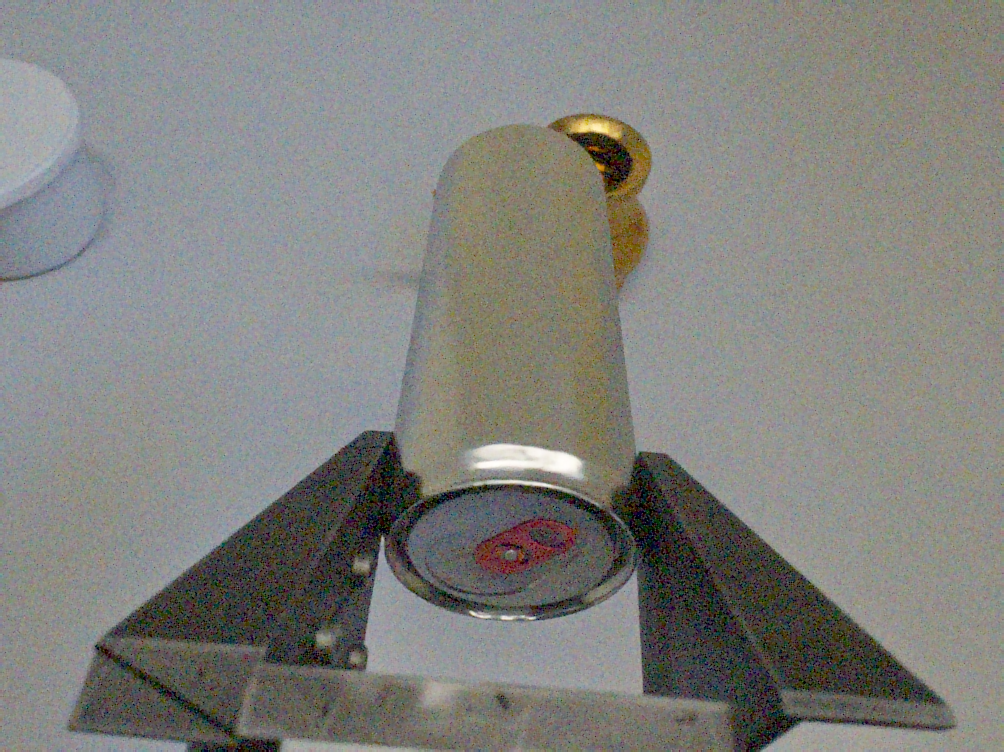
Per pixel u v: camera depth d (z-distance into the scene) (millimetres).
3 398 423
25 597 368
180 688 84
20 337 443
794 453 423
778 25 621
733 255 495
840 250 500
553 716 80
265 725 78
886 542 398
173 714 83
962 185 534
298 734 78
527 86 573
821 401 440
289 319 457
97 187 474
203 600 97
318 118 547
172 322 453
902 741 349
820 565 390
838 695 87
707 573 118
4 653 355
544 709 80
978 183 536
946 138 559
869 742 349
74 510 391
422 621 369
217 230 490
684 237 501
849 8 636
